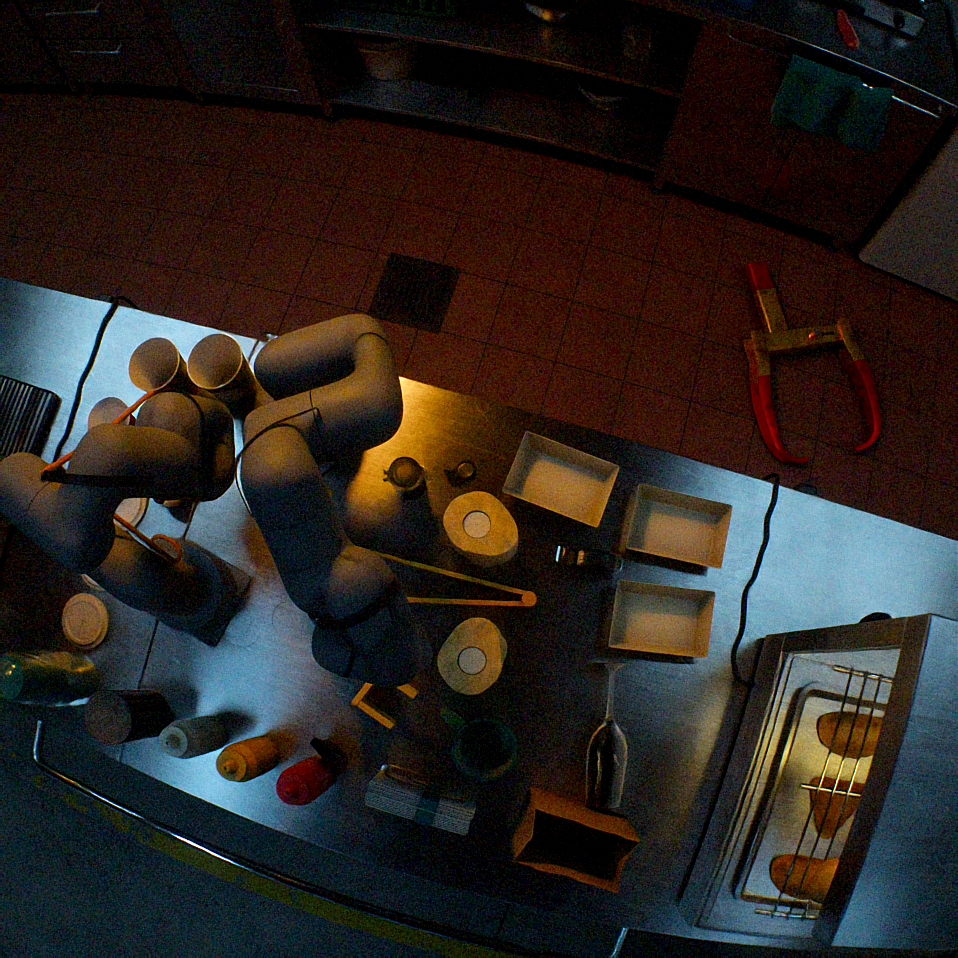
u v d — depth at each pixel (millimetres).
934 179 1739
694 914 950
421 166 2409
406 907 1877
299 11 1911
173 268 2351
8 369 1291
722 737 1108
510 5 1964
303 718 1134
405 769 1112
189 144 2474
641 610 1160
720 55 1638
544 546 1188
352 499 1213
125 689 1147
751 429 2171
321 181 2408
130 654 1161
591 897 1053
